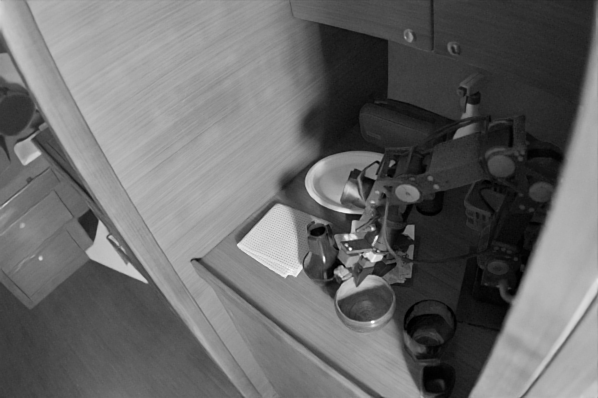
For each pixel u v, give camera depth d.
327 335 0.844
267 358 1.227
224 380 1.739
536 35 0.555
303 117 1.075
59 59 0.595
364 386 0.763
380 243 0.770
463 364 0.754
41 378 1.842
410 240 0.835
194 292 1.059
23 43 0.531
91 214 2.205
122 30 0.651
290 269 0.951
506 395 0.404
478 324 0.791
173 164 0.850
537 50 0.570
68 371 1.855
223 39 0.804
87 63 0.633
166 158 0.832
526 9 0.539
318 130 1.141
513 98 1.087
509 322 0.328
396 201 0.697
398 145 1.096
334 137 1.206
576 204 0.216
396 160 0.732
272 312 0.899
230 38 0.814
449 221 0.976
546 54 0.563
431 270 0.900
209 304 1.122
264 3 0.832
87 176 0.708
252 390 1.485
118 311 2.048
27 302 2.099
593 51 0.158
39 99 0.590
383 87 1.278
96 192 0.735
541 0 0.512
